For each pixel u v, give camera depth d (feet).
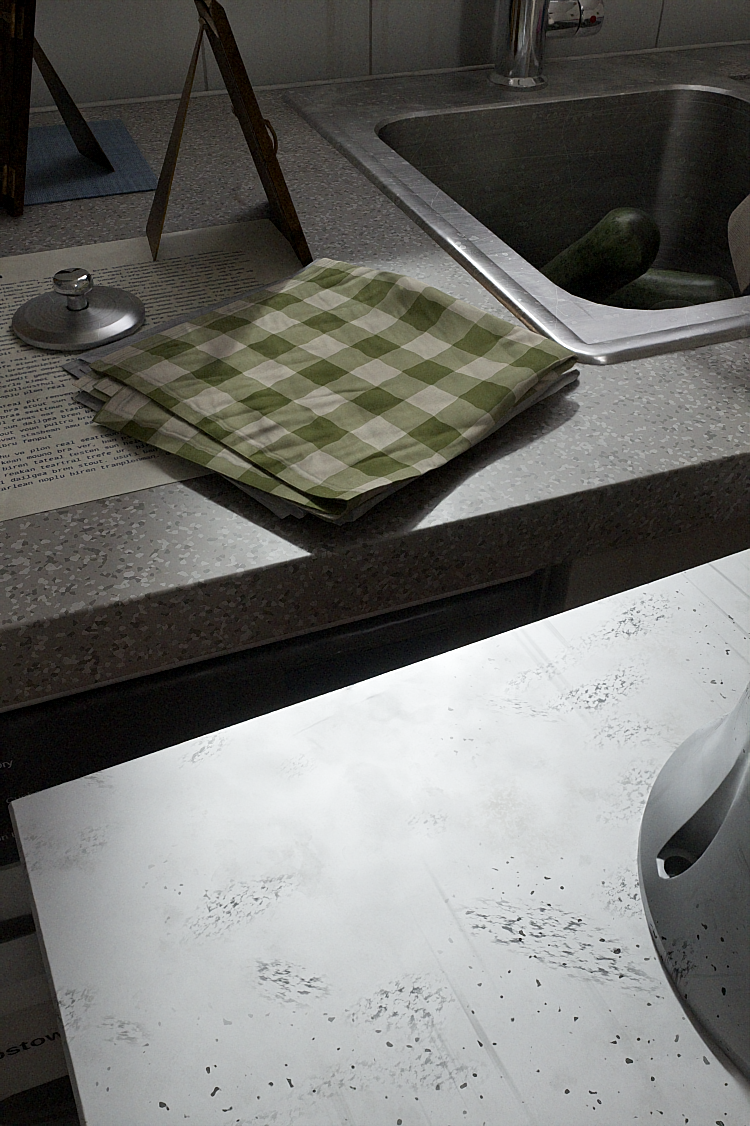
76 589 1.194
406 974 0.916
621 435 1.464
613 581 1.713
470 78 2.906
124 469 1.385
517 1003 0.896
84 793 1.067
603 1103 0.832
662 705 1.171
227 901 0.971
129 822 1.040
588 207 2.993
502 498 1.342
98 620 1.183
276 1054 0.860
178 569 1.224
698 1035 0.876
